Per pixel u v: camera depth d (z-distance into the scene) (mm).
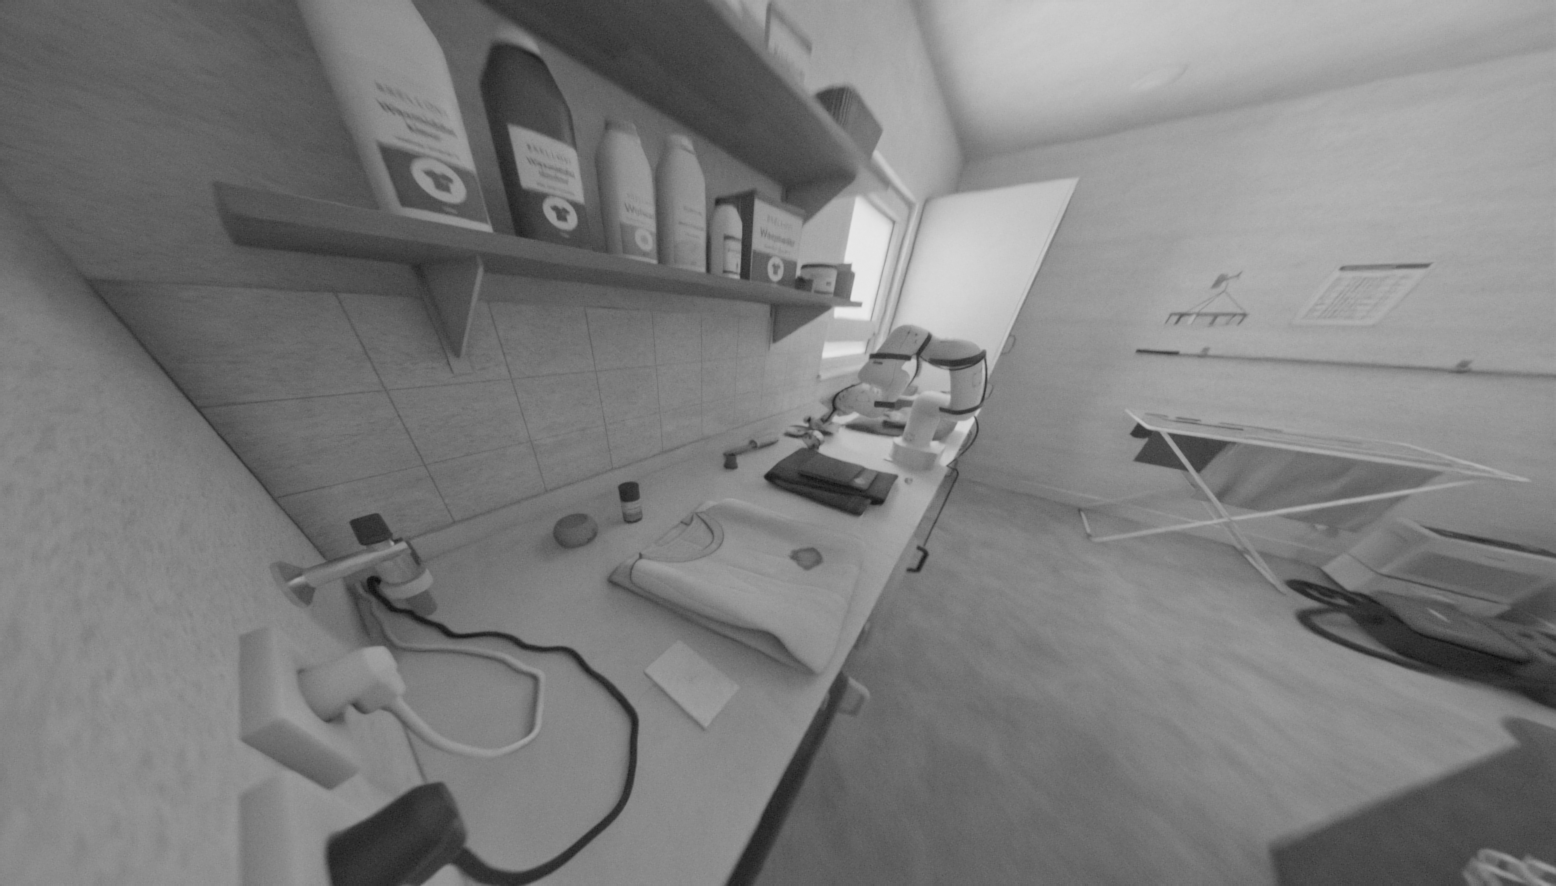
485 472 582
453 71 401
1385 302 1435
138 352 297
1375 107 1302
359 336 414
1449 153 1258
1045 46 1183
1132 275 1809
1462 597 1430
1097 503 2237
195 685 135
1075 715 1054
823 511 749
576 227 428
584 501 749
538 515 681
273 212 220
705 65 473
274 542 321
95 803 85
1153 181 1657
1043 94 1422
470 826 272
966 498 2382
